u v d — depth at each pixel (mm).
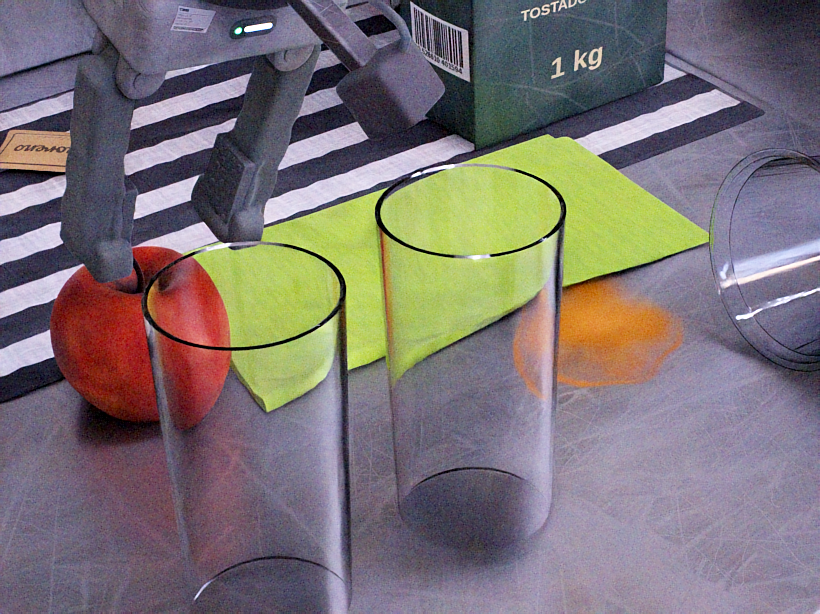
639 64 1013
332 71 1055
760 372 799
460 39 944
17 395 793
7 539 713
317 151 974
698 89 1028
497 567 696
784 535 708
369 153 971
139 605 681
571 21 963
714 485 734
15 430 773
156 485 741
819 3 1128
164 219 917
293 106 723
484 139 966
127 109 669
